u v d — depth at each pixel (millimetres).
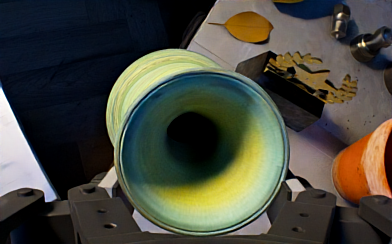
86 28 1413
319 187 539
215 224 138
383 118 606
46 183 474
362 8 644
